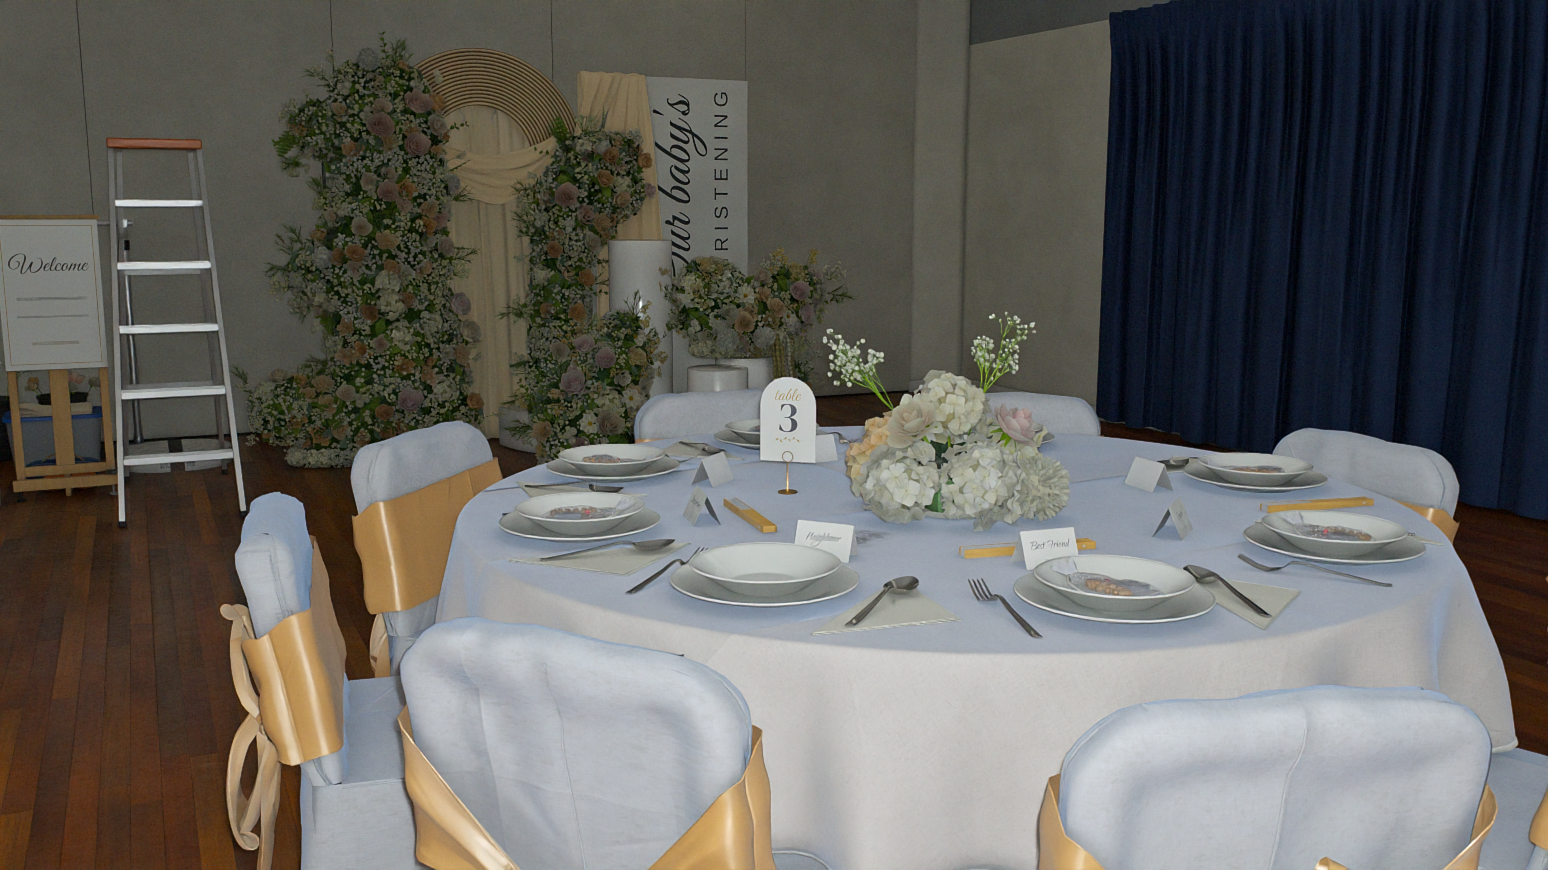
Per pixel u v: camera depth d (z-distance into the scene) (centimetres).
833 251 864.0
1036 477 214.7
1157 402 741.2
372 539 247.8
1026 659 153.7
